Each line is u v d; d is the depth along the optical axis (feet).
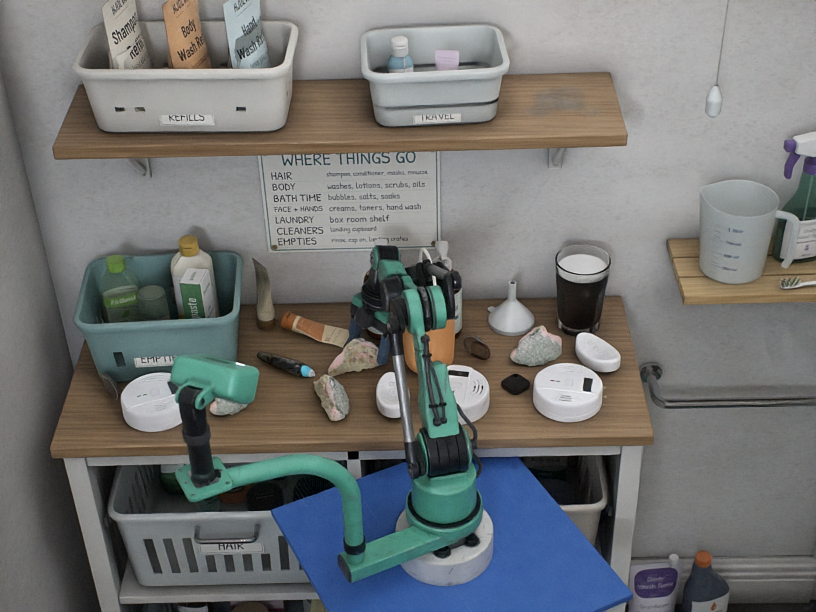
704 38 6.641
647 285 7.578
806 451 8.377
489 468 6.807
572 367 6.896
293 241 7.375
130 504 7.988
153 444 6.684
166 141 6.273
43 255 7.385
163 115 6.251
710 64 6.728
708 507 8.686
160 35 6.527
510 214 7.278
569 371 6.885
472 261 7.472
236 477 5.392
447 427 5.861
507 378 6.986
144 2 6.519
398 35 6.496
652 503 8.664
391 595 6.136
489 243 7.397
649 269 7.509
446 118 6.279
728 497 8.629
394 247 6.759
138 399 6.779
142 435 6.741
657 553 8.957
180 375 5.198
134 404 6.748
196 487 5.324
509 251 7.430
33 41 6.648
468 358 7.176
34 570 7.098
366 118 6.407
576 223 7.316
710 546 8.914
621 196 7.209
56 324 7.610
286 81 6.231
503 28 6.603
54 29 6.608
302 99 6.586
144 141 6.278
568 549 6.338
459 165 7.086
